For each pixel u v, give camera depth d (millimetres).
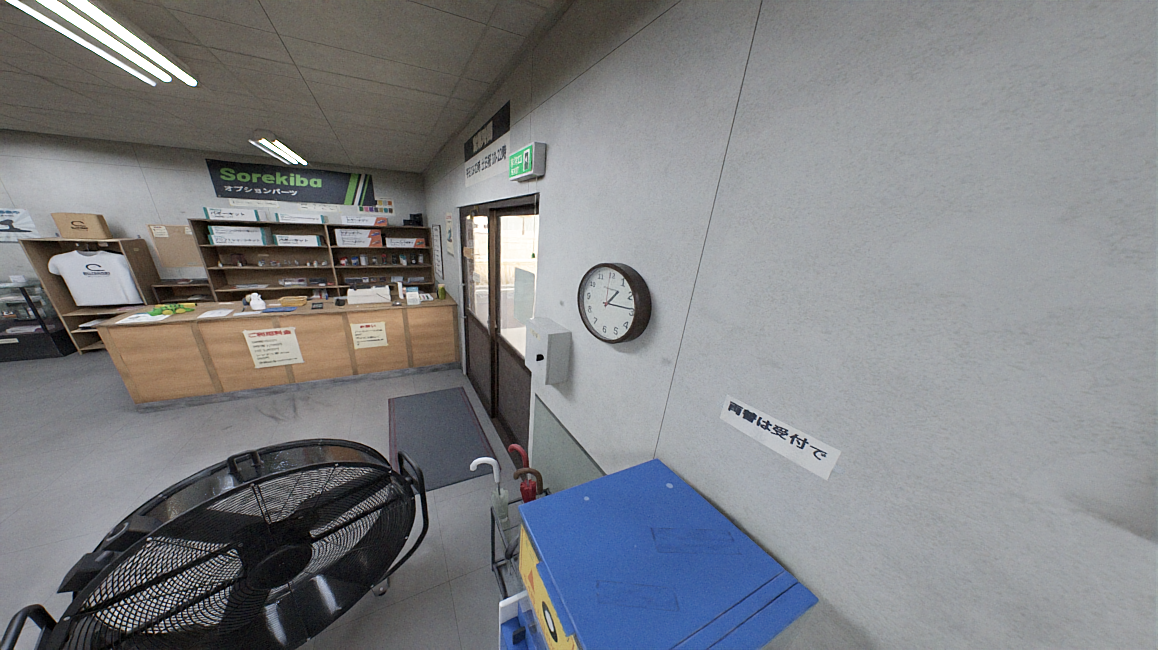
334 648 1146
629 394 877
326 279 4259
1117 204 266
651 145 707
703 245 619
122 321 2238
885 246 393
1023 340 313
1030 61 293
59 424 2258
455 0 959
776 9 467
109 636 901
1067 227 286
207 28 1162
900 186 375
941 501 375
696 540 530
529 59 1183
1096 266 277
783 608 439
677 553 508
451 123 2139
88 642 844
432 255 4431
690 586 461
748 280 548
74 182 3153
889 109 376
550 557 493
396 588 1342
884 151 384
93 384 2788
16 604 1232
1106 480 283
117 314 3609
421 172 4304
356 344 2895
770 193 502
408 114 1997
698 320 649
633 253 799
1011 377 322
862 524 445
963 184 335
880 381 411
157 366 2367
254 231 3606
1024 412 317
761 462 564
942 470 371
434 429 2379
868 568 444
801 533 518
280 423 2376
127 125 2560
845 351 440
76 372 2977
